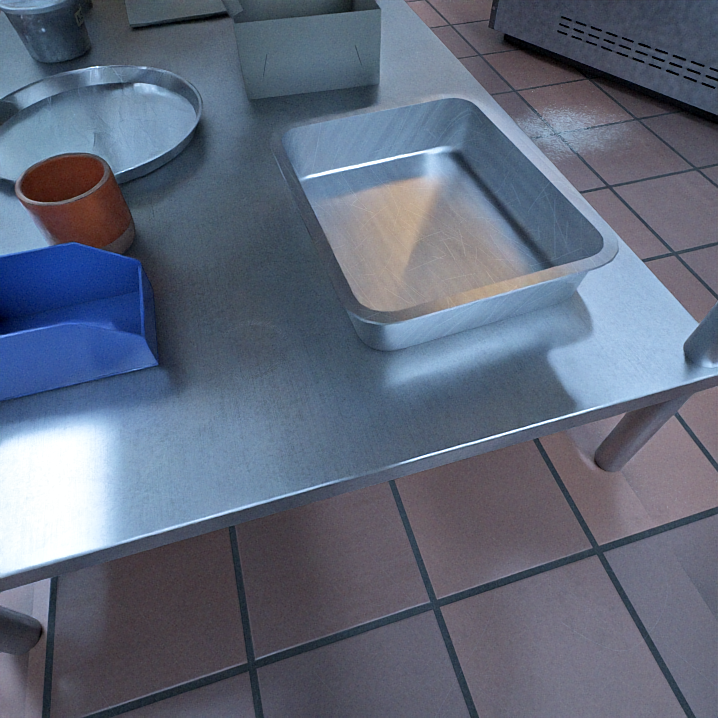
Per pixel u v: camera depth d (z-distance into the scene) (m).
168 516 0.378
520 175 0.554
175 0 0.955
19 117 0.714
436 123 0.632
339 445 0.411
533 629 0.534
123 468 0.401
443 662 0.517
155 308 0.502
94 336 0.411
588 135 1.096
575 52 1.219
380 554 0.581
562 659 0.517
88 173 0.533
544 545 0.585
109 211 0.504
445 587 0.559
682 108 1.148
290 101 0.741
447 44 1.369
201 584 0.564
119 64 0.817
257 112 0.724
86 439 0.417
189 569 0.573
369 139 0.617
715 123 1.119
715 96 1.058
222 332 0.483
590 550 0.581
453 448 0.409
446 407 0.431
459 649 0.524
